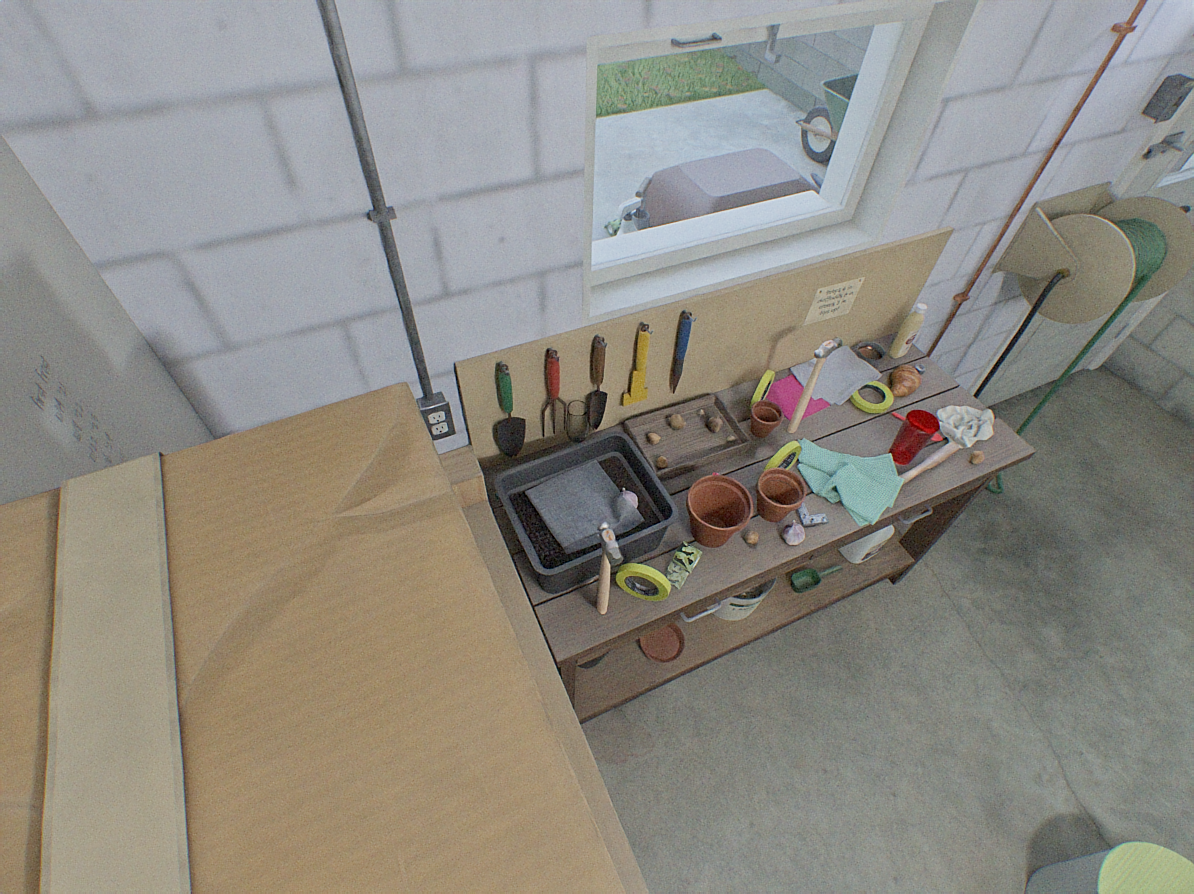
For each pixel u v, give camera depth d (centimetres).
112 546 31.0
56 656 27.5
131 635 28.2
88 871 22.6
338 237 105.4
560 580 137.4
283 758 25.3
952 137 152.3
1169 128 188.0
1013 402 307.9
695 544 152.9
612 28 99.6
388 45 88.3
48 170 82.2
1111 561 251.6
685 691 213.7
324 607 29.5
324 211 101.2
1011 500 269.6
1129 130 182.6
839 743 204.5
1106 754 204.8
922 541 219.9
